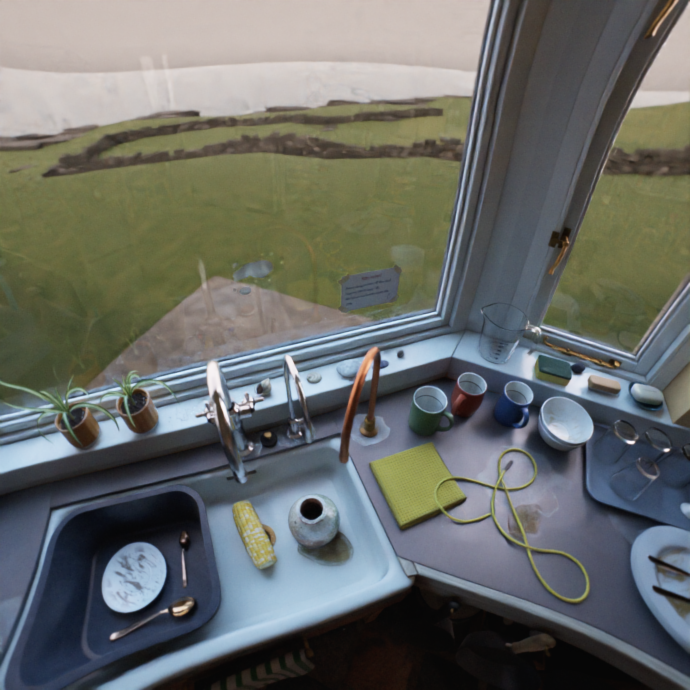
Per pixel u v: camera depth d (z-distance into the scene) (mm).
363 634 1242
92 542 696
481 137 674
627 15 502
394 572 642
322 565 737
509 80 591
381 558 712
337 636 1234
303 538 709
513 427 886
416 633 827
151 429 746
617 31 514
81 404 651
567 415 862
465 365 958
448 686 1109
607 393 863
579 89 576
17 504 669
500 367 930
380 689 1102
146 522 748
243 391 850
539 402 928
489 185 744
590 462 777
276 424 875
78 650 570
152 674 493
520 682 738
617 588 587
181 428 764
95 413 755
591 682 667
